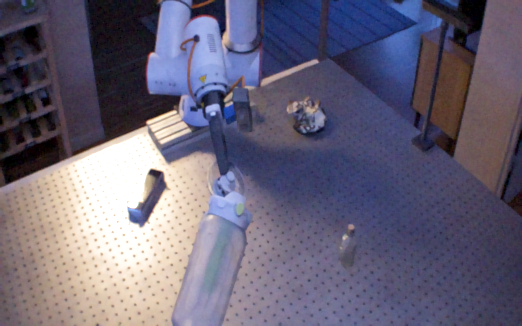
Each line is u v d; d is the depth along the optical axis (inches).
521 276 49.09
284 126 66.72
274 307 46.59
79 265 49.18
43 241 51.17
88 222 53.46
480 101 103.71
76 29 105.98
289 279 48.98
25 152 107.35
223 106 40.25
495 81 99.03
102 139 121.37
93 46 155.01
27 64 97.19
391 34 164.98
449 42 113.17
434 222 54.72
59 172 59.35
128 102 132.92
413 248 51.99
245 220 34.77
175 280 48.47
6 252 49.76
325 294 47.75
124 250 50.90
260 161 61.55
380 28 167.38
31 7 87.89
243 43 57.84
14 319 44.02
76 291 46.88
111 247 51.10
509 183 106.13
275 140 64.55
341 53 153.89
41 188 56.96
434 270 49.87
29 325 43.71
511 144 98.93
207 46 40.82
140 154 61.92
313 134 65.64
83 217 53.96
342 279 49.06
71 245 51.01
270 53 152.63
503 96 98.26
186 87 45.17
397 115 69.23
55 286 47.13
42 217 53.65
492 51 97.72
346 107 70.24
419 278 49.15
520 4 89.18
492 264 50.33
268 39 140.77
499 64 97.08
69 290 46.91
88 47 109.55
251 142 64.14
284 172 60.22
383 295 47.69
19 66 89.29
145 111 130.11
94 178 58.54
